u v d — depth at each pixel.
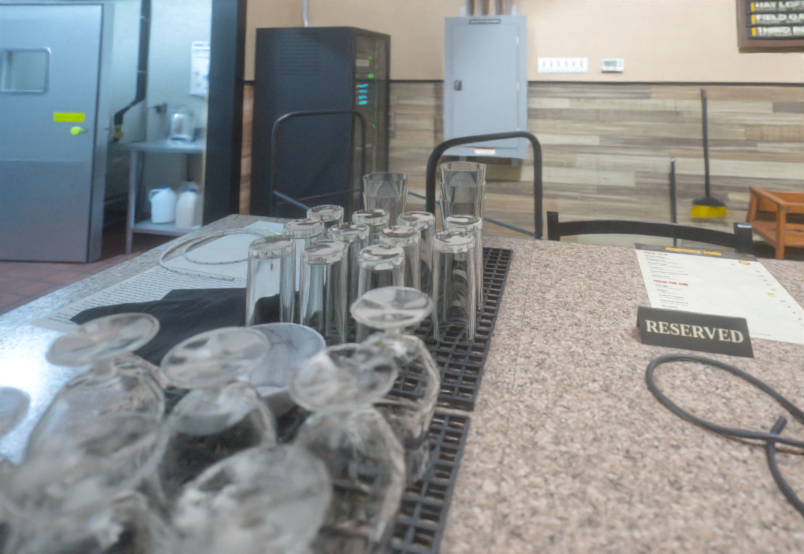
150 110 3.722
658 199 2.823
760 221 2.691
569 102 2.992
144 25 3.717
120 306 0.687
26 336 0.629
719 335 0.604
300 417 0.471
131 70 3.793
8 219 2.946
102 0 3.914
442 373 0.541
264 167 2.725
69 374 0.550
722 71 2.802
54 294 0.747
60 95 2.988
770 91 2.725
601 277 0.816
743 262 0.881
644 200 2.840
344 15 3.399
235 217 1.144
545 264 0.871
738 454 0.438
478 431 0.465
